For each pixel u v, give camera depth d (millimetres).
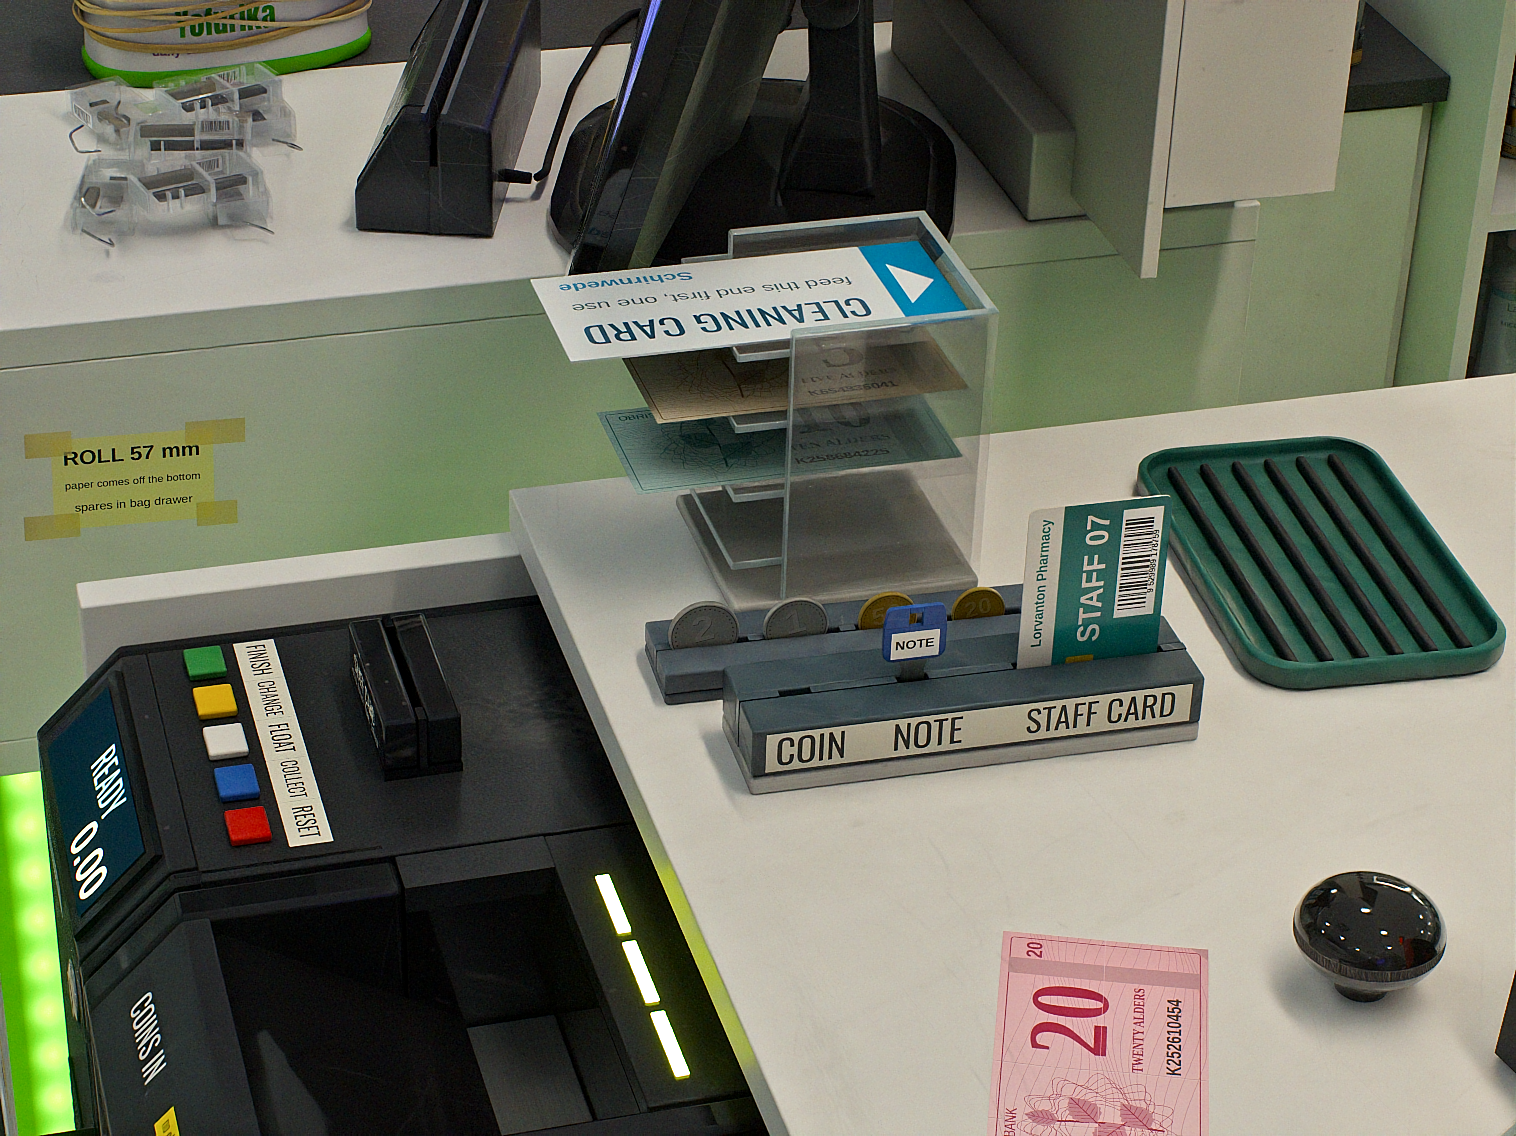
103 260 1490
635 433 1322
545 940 1245
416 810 1256
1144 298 1583
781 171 1532
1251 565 1347
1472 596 1321
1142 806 1211
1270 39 1433
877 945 1138
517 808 1259
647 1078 1130
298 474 1507
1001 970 1128
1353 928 1096
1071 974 1127
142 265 1487
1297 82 1447
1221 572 1342
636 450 1310
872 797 1211
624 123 1283
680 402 1281
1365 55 3096
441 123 1490
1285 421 1458
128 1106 1152
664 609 1314
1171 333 1598
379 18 1733
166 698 1314
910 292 1297
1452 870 1184
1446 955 1142
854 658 1237
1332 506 1381
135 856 1236
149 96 1641
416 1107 1181
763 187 1532
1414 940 1095
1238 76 1438
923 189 1548
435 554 1383
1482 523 1389
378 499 1525
